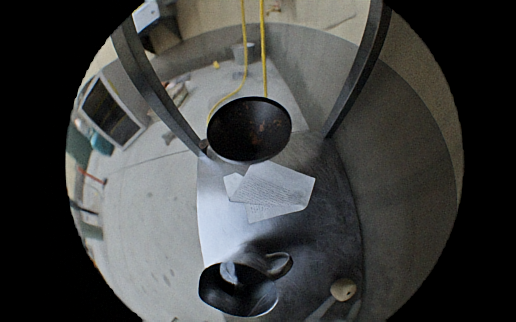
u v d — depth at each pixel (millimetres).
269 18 694
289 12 356
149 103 160
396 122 160
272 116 267
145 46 455
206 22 653
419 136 98
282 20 495
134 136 710
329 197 340
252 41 1082
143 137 751
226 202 344
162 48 709
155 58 781
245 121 287
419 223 80
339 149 443
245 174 372
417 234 74
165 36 565
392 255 132
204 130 720
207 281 142
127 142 682
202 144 201
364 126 281
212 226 312
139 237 401
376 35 63
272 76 993
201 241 290
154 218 476
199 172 386
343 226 297
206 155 413
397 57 71
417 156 111
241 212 332
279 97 835
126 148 721
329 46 280
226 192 357
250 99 260
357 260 235
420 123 87
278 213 328
